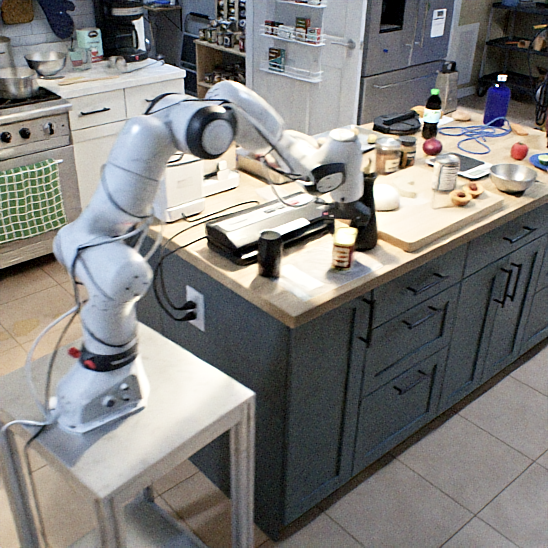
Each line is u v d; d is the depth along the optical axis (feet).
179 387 5.028
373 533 7.158
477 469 7.974
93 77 11.604
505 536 7.157
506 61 22.400
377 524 7.260
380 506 7.471
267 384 6.130
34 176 10.320
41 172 10.391
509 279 7.729
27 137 10.168
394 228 6.485
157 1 19.140
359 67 13.849
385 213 6.778
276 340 5.788
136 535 6.101
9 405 4.819
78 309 4.566
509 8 20.315
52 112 10.261
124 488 4.242
